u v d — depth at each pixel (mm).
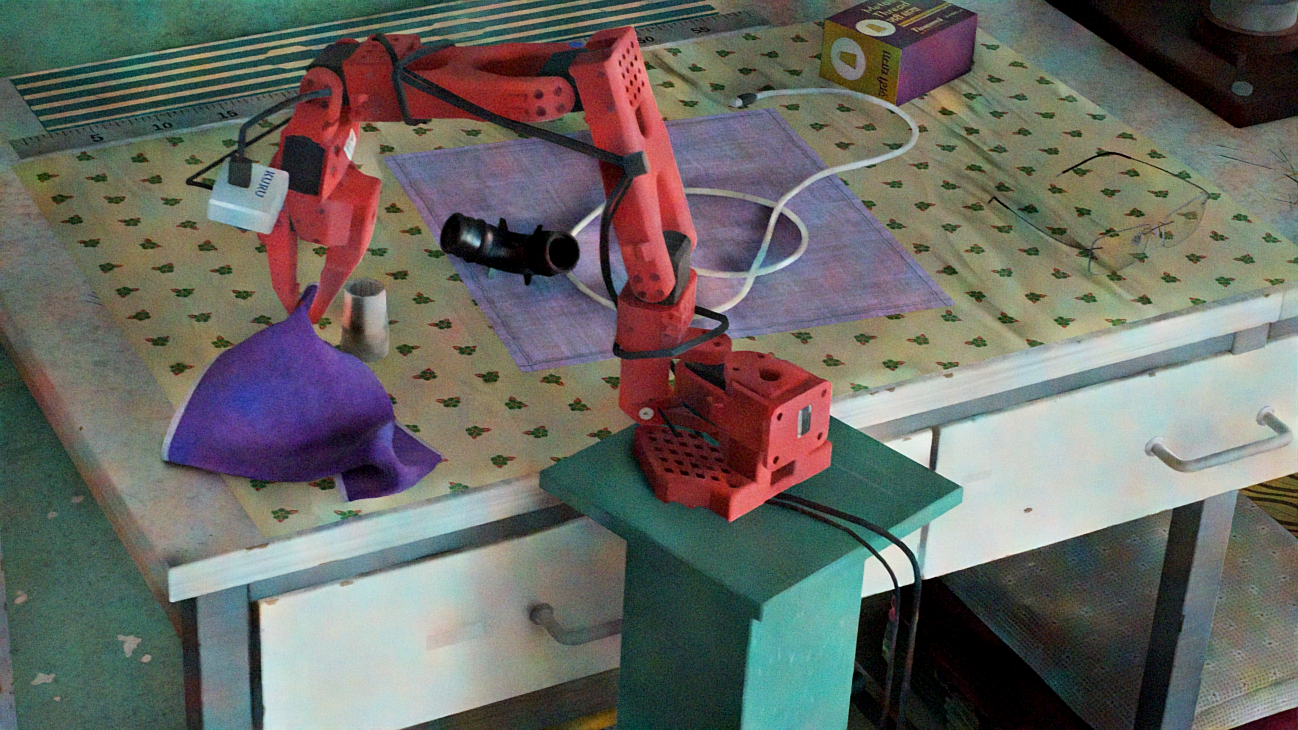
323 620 1638
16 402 2205
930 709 2503
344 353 1646
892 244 1900
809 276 1855
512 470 1637
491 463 1642
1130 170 2018
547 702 2495
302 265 1836
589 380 1729
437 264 1846
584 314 1797
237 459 1615
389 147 1990
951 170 2003
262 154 1971
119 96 2035
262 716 1654
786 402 1508
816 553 1510
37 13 2052
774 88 2107
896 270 1869
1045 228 1934
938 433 1817
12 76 2062
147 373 1711
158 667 2402
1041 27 2233
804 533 1526
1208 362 1908
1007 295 1849
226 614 1601
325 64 1521
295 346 1613
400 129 2015
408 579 1655
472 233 1806
